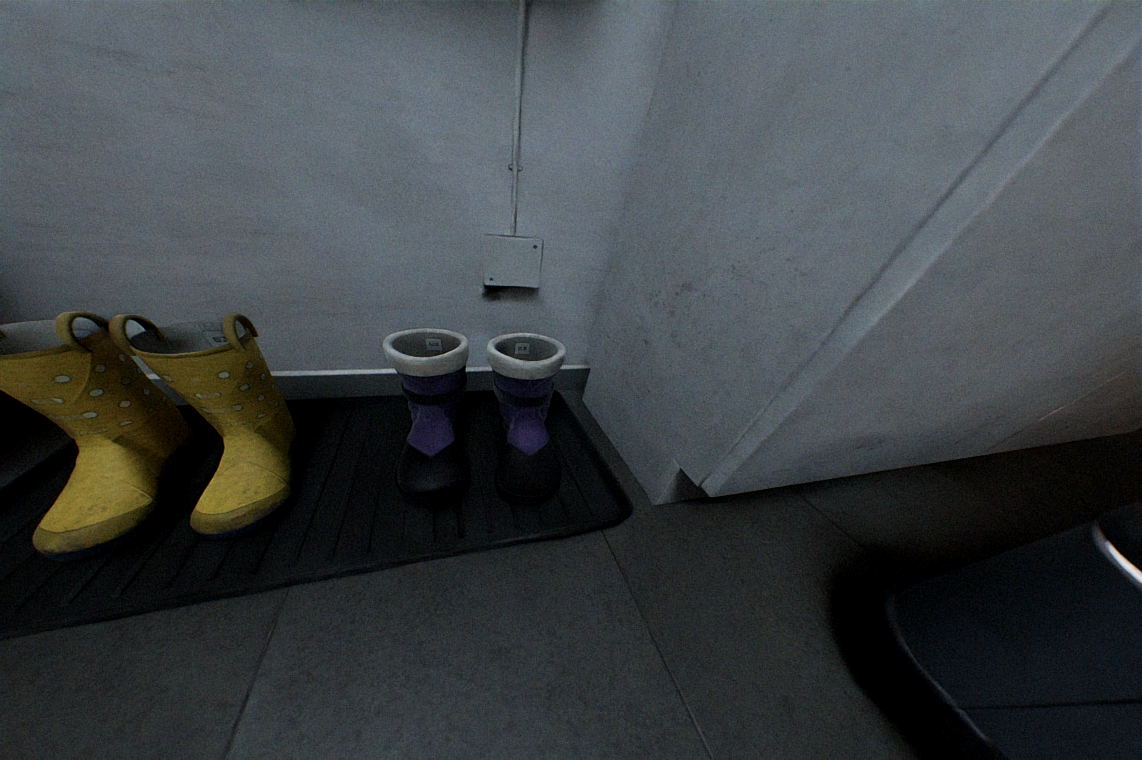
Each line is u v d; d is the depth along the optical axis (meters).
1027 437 0.430
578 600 0.310
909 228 0.167
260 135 0.323
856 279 0.191
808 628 0.308
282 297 0.431
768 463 0.295
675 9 0.310
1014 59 0.133
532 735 0.228
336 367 0.522
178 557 0.304
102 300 0.389
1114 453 0.664
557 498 0.411
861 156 0.184
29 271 0.356
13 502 0.330
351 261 0.420
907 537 0.417
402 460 0.390
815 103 0.203
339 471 0.414
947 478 0.535
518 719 0.234
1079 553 0.174
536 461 0.400
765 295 0.247
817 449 0.298
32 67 0.267
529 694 0.247
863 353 0.205
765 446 0.268
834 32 0.191
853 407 0.254
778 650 0.289
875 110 0.176
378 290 0.453
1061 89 0.124
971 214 0.148
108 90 0.283
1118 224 0.174
